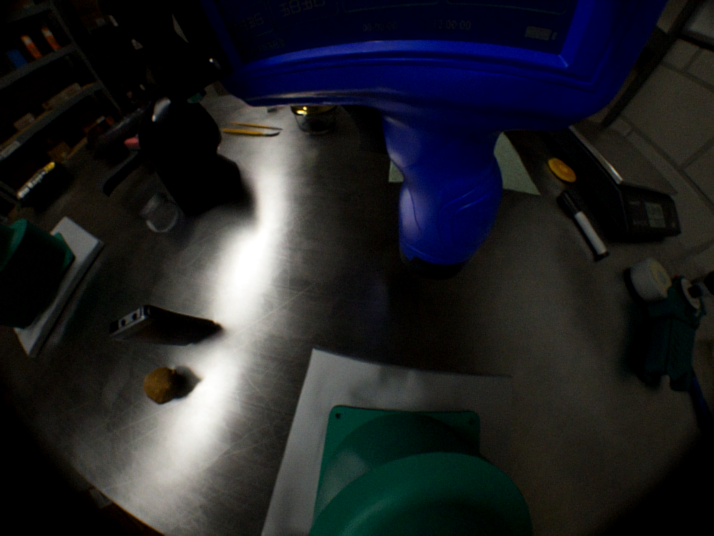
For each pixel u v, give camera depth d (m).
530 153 0.374
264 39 0.050
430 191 0.078
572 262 0.222
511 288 0.205
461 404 0.129
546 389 0.135
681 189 0.251
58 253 0.156
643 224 0.225
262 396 0.137
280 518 0.069
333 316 0.187
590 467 0.078
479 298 0.199
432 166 0.068
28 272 0.108
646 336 0.146
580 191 0.314
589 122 0.369
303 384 0.139
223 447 0.104
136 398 0.110
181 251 0.215
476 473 0.058
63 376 0.094
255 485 0.089
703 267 0.186
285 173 0.303
